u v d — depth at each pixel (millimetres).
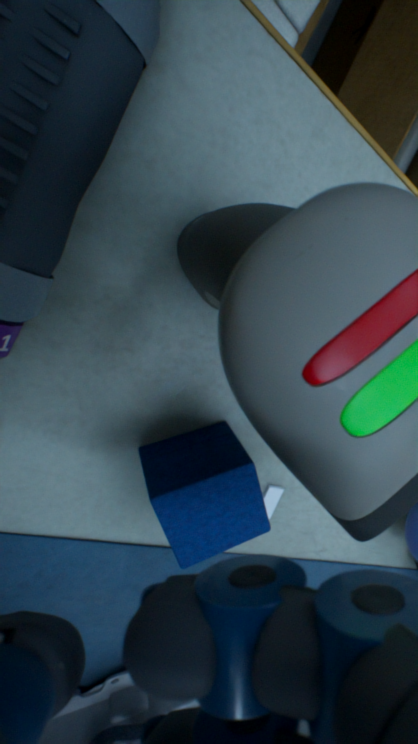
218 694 69
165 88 163
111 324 188
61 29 117
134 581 253
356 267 81
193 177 181
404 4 503
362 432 90
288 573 79
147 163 170
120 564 243
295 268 78
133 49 132
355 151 213
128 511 233
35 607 226
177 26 157
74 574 230
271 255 78
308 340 80
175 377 214
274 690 64
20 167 126
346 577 77
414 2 496
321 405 85
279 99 185
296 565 83
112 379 199
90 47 121
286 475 283
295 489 293
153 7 131
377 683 54
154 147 169
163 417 220
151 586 79
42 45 116
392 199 84
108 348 192
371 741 50
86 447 206
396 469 100
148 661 65
